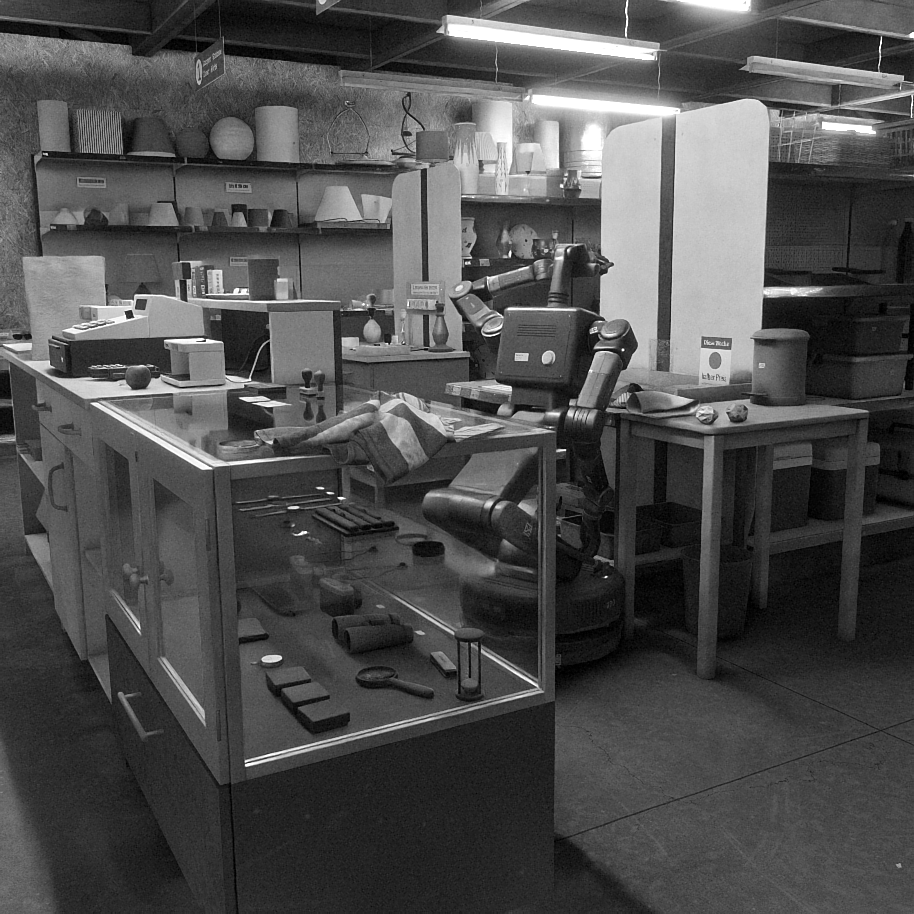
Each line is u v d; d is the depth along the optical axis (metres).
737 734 2.607
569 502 4.187
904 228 4.572
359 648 2.068
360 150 8.498
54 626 3.487
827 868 2.014
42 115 6.997
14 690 2.942
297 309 2.533
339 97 8.339
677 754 2.502
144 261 7.229
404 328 5.543
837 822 2.183
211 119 7.857
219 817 1.579
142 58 7.544
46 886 1.984
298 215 8.229
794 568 3.882
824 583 3.874
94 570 2.916
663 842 2.114
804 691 2.872
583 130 8.997
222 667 1.538
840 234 4.374
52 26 7.242
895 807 2.242
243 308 2.660
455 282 5.463
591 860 2.051
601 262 3.387
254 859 1.612
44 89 7.250
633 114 9.824
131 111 7.561
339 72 7.024
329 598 2.314
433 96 8.754
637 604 3.651
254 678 1.962
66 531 2.960
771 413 3.096
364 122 8.479
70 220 7.380
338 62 8.347
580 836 2.140
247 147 7.618
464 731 1.779
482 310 3.352
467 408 4.202
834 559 3.989
